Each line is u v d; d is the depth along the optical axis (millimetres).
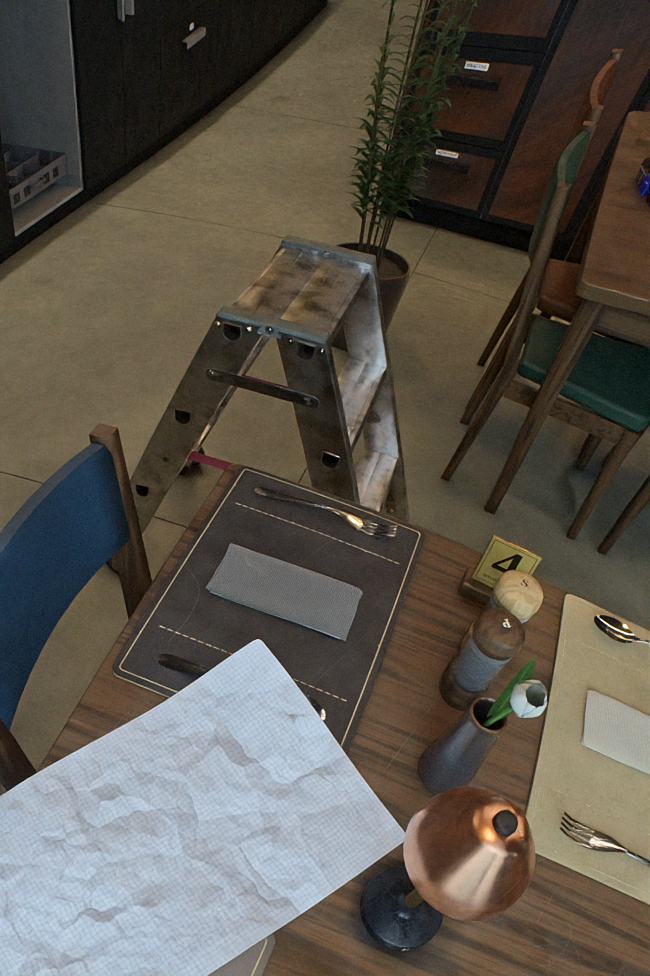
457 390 2203
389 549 846
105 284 2490
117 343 2276
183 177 3055
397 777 717
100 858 673
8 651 762
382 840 688
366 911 641
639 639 782
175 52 2875
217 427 2054
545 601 826
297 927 652
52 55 2334
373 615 800
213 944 638
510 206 2607
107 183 2970
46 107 2489
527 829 448
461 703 740
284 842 687
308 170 3130
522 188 2539
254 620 794
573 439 2118
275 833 691
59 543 796
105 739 733
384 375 1388
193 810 700
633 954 634
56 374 2188
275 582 810
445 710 753
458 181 2611
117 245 2666
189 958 633
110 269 2554
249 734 728
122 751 727
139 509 1606
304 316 1101
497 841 442
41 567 782
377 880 653
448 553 854
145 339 2288
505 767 724
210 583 809
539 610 819
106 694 757
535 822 691
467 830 455
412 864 495
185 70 3010
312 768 717
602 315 1293
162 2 2652
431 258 2690
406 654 783
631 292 1221
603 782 711
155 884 663
